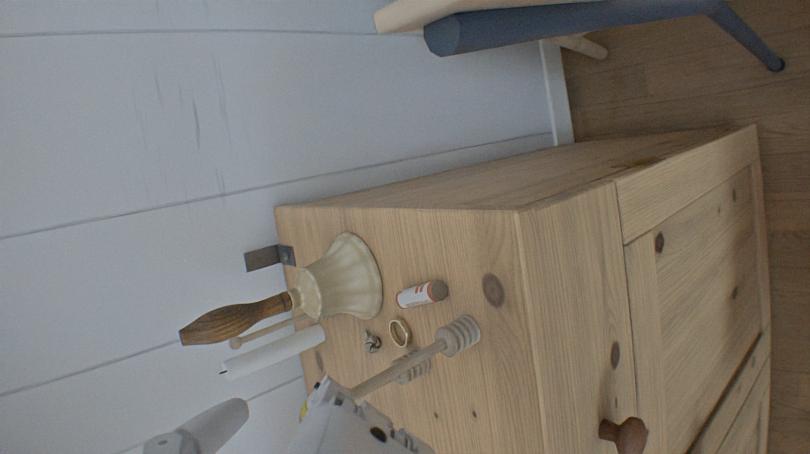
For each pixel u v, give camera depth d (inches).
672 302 16.84
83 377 17.08
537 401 10.73
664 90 32.83
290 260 21.06
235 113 21.85
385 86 27.53
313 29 24.76
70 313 17.04
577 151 27.25
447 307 12.86
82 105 17.85
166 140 19.85
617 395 13.42
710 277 19.76
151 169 19.39
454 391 13.18
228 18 21.91
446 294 12.63
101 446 17.15
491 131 33.23
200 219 20.53
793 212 27.09
